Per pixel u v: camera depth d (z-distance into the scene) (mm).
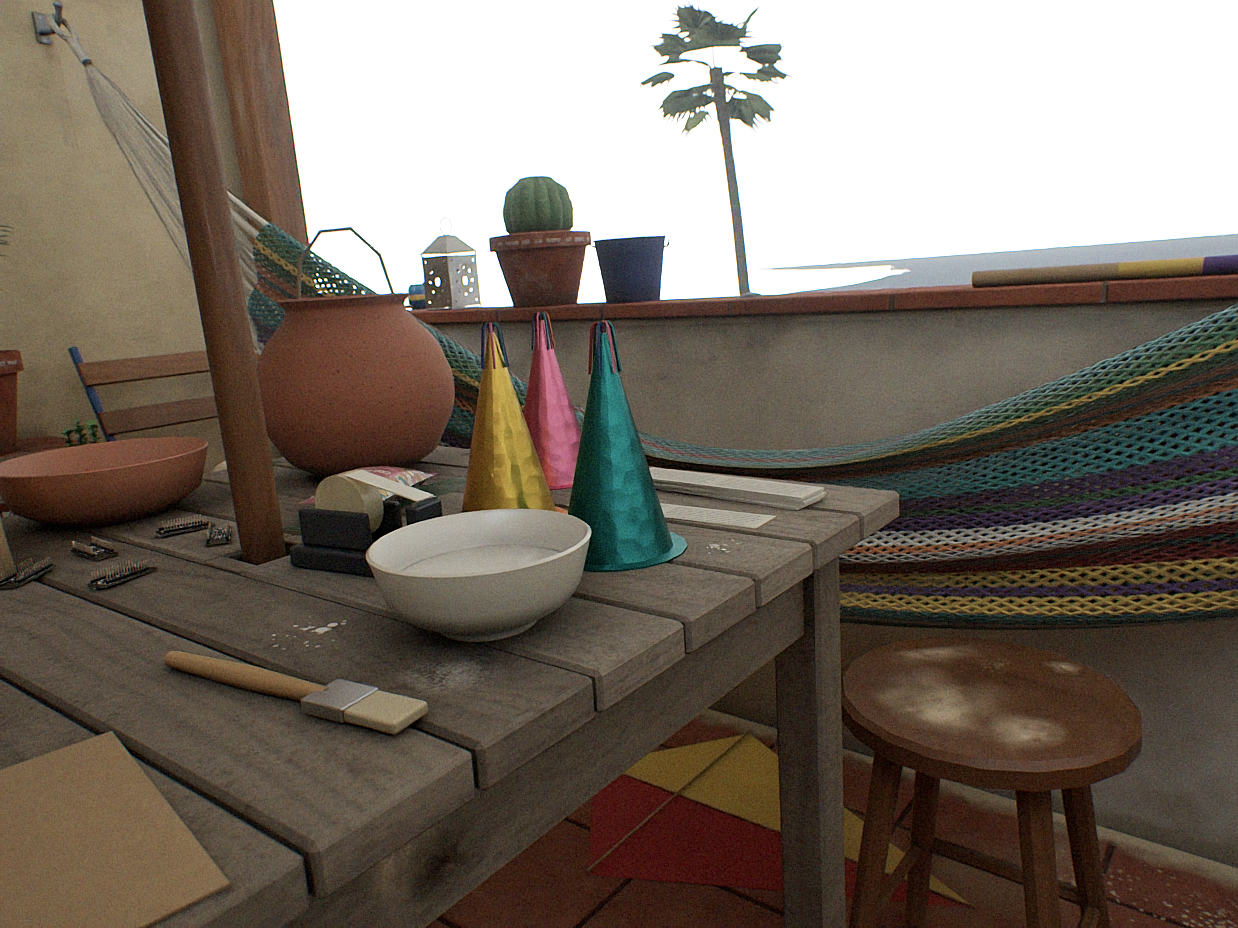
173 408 2143
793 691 838
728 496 835
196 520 892
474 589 498
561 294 2040
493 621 512
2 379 1803
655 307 1799
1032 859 910
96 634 602
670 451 1429
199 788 410
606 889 1410
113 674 535
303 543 717
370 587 656
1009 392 1436
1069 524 1108
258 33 2248
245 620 607
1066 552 1105
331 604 626
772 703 1850
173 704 489
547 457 929
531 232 1965
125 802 394
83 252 2110
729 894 1381
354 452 979
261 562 755
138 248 2203
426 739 431
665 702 644
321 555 696
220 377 723
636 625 551
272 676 488
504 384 771
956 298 1436
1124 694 979
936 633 1597
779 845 1485
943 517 1201
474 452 778
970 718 948
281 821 374
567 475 932
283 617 607
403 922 467
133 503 877
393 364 971
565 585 532
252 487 743
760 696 1865
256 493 745
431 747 423
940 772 890
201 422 2357
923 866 1204
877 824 1012
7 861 359
